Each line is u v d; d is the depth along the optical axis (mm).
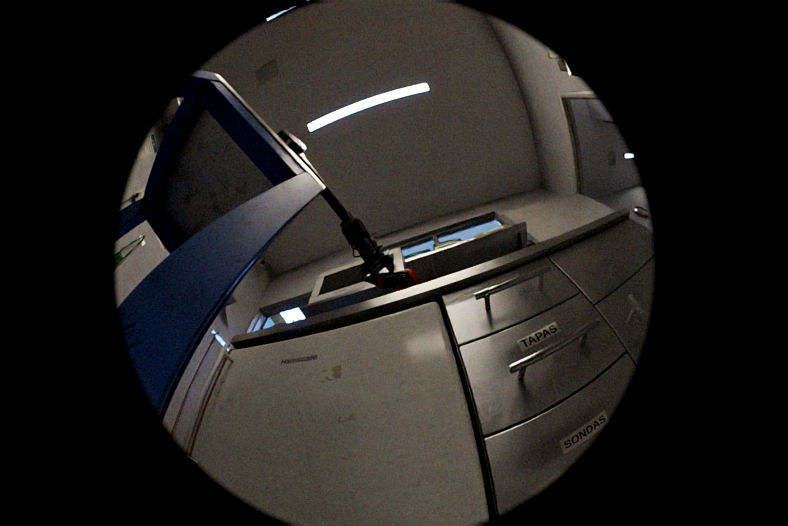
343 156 1951
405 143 1903
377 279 812
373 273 842
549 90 1094
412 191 2144
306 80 1513
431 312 374
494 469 145
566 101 1006
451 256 1215
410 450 193
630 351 143
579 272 310
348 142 1884
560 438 132
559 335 245
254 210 146
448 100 1666
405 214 2263
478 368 270
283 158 243
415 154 1958
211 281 88
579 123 1559
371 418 246
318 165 1981
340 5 998
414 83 1585
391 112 1745
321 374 336
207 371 1179
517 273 386
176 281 68
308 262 2502
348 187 2108
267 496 146
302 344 416
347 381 310
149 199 231
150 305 50
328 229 2322
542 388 200
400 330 365
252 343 505
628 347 150
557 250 386
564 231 1105
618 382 129
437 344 314
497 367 258
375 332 381
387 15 1121
